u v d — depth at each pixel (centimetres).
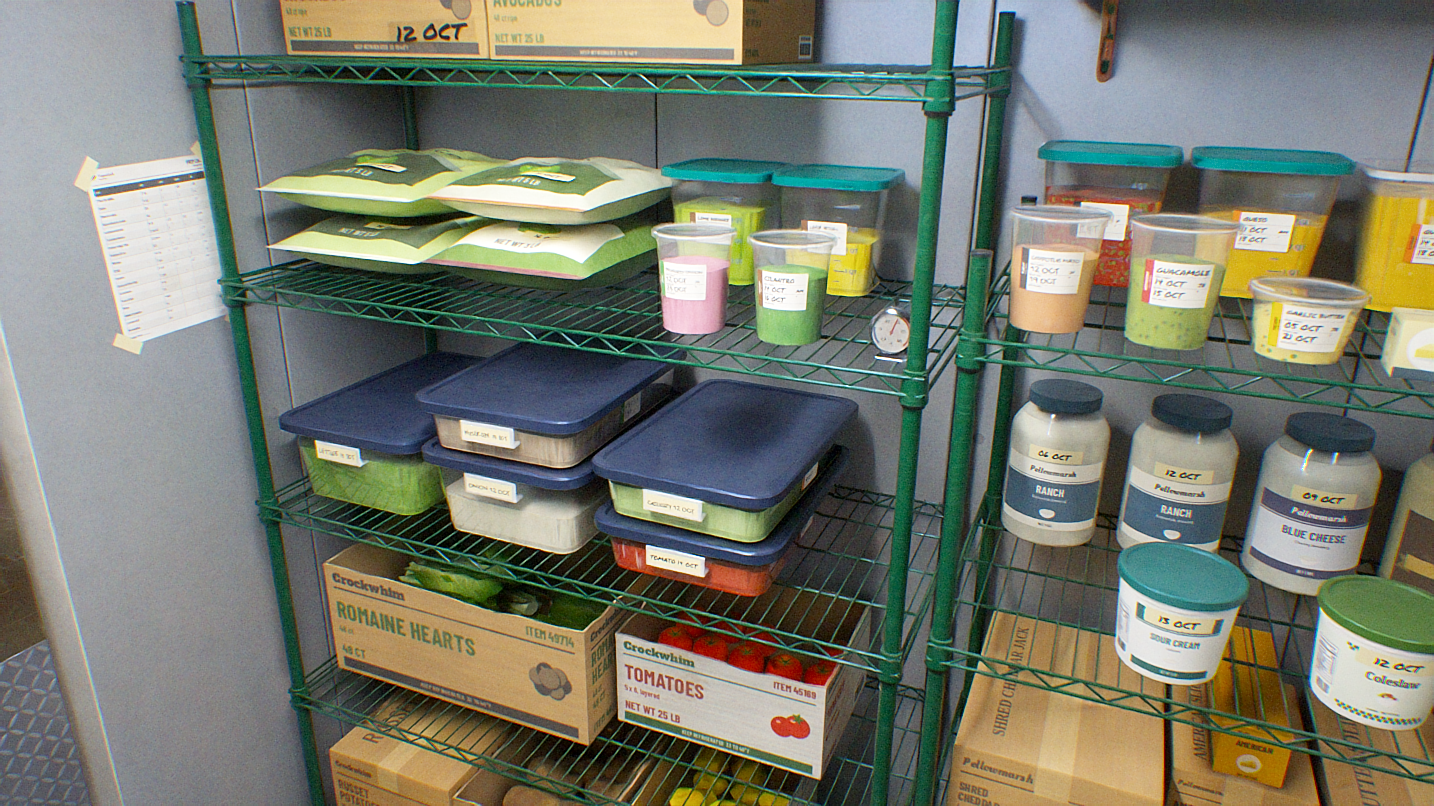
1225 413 146.7
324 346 195.7
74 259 146.5
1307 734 116.4
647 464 151.7
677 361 134.5
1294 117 143.4
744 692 172.2
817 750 169.9
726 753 218.8
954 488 124.7
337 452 170.7
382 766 196.7
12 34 134.0
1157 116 150.3
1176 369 160.9
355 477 175.4
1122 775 140.1
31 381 143.3
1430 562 137.3
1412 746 149.5
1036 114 157.0
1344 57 138.7
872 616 199.2
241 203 172.5
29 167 138.6
